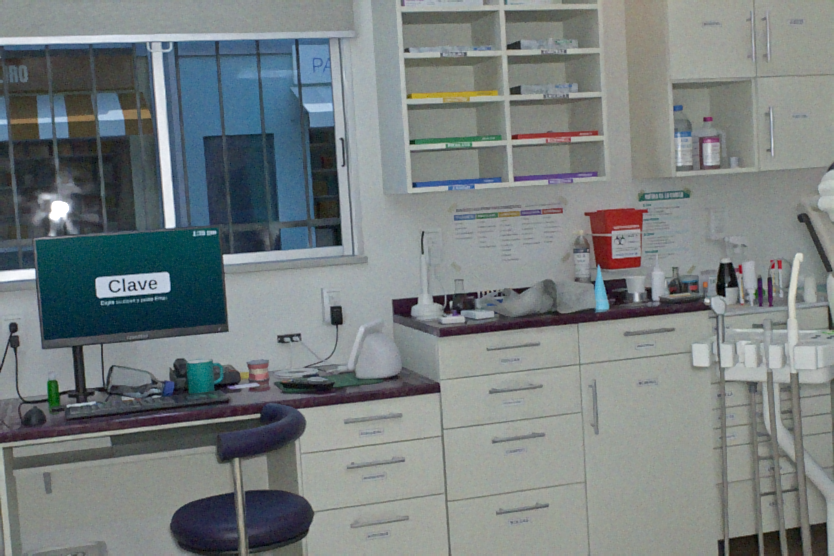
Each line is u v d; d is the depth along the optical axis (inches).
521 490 141.49
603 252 159.17
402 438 132.62
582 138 149.92
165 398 129.47
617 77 163.07
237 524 105.02
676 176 154.24
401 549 133.33
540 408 141.14
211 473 148.38
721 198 169.05
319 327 152.42
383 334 140.46
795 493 154.30
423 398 133.10
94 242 133.45
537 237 160.81
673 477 147.11
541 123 159.73
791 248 173.02
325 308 150.75
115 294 134.47
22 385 141.85
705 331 147.29
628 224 157.93
